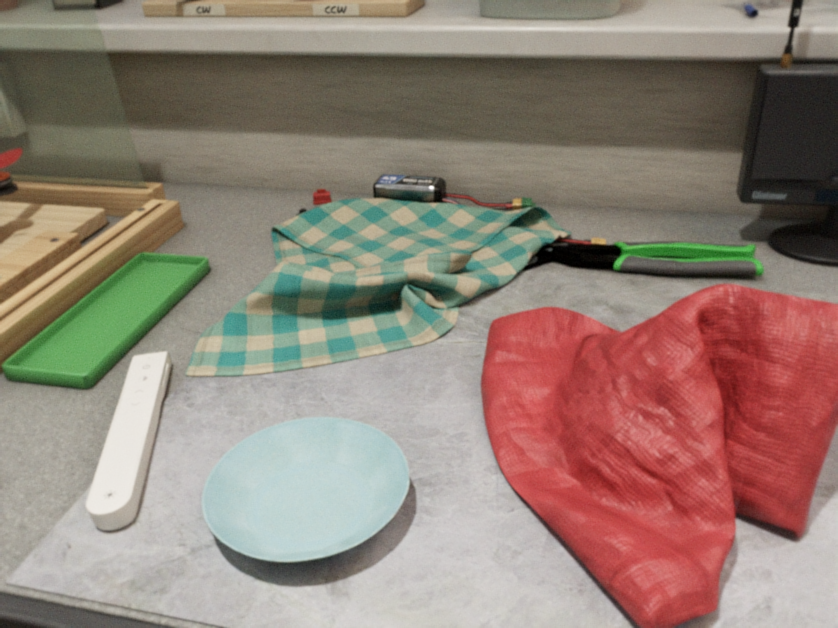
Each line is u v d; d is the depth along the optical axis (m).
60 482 0.488
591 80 0.777
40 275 0.714
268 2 0.815
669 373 0.430
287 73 0.852
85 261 0.698
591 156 0.815
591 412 0.460
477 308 0.654
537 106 0.803
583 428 0.459
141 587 0.411
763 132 0.672
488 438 0.506
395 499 0.439
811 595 0.390
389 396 0.550
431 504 0.456
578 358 0.511
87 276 0.686
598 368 0.473
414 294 0.645
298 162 0.903
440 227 0.792
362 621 0.387
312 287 0.619
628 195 0.825
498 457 0.479
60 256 0.738
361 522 0.440
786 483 0.413
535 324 0.565
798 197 0.699
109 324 0.650
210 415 0.539
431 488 0.468
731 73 0.742
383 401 0.545
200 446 0.511
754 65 0.734
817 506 0.442
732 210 0.806
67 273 0.678
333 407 0.542
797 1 0.631
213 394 0.561
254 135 0.899
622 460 0.435
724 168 0.787
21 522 0.459
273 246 0.782
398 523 0.444
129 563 0.426
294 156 0.900
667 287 0.672
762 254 0.723
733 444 0.430
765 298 0.431
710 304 0.441
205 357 0.602
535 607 0.390
